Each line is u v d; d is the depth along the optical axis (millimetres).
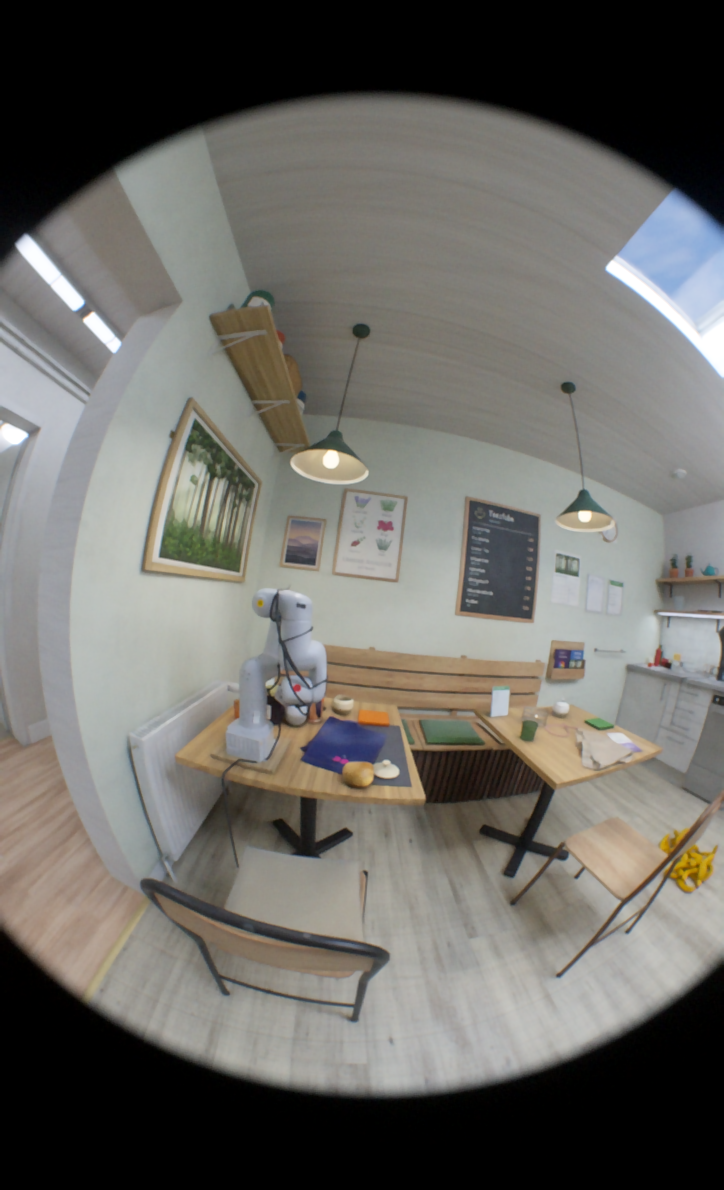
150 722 692
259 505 1631
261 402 1182
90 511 443
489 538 1915
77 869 298
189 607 1010
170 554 824
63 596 412
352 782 631
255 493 1503
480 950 426
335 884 478
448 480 1903
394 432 1878
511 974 276
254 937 157
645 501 1977
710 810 212
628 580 2025
